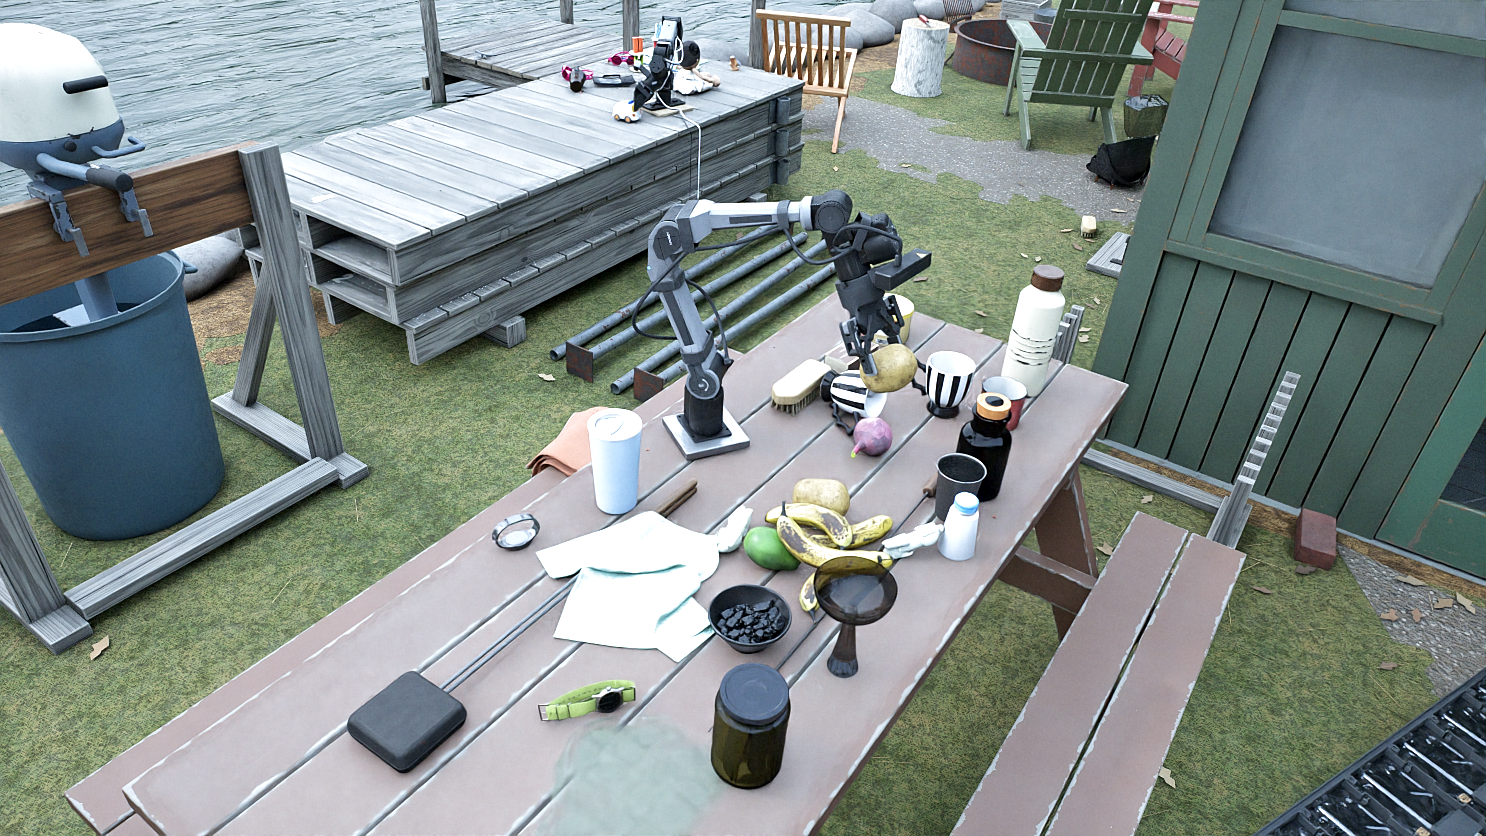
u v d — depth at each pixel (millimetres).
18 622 2401
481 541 1627
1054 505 2106
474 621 1480
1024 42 5566
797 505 1654
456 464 2999
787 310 3924
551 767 1277
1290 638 2559
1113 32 5348
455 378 3397
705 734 1332
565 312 3824
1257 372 2902
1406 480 2776
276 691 1356
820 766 1299
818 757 1310
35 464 2498
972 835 1561
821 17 5138
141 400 2477
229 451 2999
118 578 2432
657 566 1567
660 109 4193
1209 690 2401
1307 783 2192
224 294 3810
